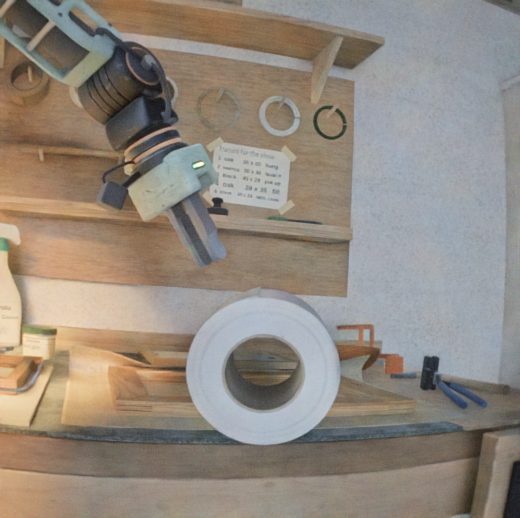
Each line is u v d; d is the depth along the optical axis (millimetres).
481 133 1695
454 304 1625
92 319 1329
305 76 1508
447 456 654
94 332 1285
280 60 1509
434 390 963
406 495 637
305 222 1402
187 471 562
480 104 1703
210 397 568
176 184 574
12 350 1098
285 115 1484
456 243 1639
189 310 1399
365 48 1418
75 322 1316
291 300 593
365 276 1543
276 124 1475
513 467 602
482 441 628
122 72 555
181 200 623
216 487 571
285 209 1467
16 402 609
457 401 796
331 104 1525
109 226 1336
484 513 595
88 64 556
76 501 527
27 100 1220
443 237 1626
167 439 561
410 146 1611
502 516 601
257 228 1337
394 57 1617
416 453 641
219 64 1439
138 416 644
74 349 898
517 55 1777
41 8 495
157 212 603
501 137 1720
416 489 641
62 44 537
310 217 1487
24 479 512
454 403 831
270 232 1347
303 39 1395
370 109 1580
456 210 1646
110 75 561
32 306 1287
